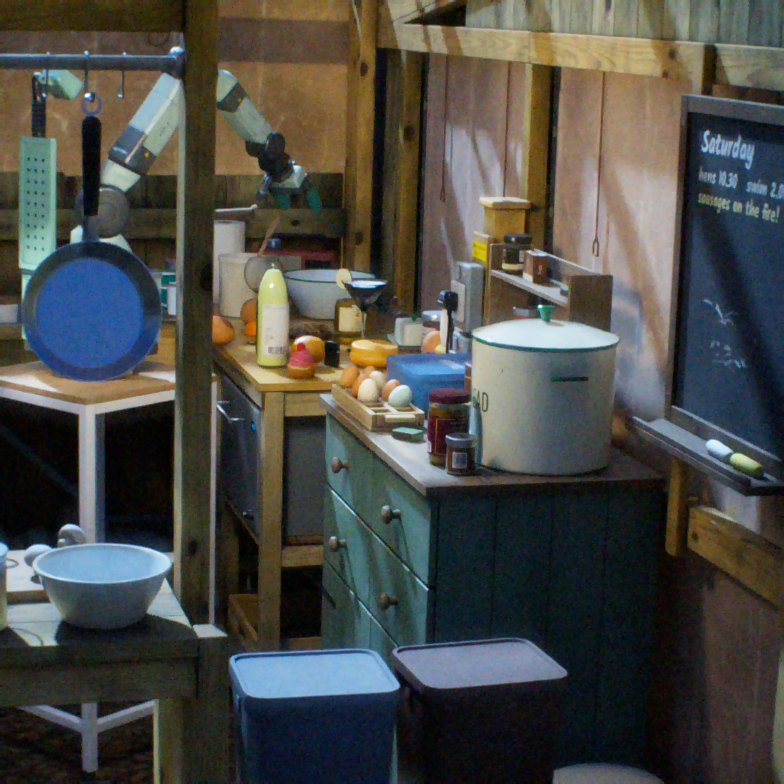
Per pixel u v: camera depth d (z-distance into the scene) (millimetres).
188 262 2779
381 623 3763
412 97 5183
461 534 3443
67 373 2693
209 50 2723
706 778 3523
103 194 4233
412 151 5214
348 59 5564
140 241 5525
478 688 2937
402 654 3083
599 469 3546
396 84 5357
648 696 3616
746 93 3292
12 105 5378
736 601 3387
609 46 3753
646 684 3608
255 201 5590
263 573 4363
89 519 4174
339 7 5568
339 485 4067
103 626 2734
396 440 3748
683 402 3381
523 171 4265
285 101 5584
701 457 3113
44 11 2672
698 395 3318
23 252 4323
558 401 3464
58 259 2699
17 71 5362
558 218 4210
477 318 4247
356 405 3914
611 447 3747
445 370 4015
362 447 3872
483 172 4707
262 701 2854
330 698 2877
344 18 5579
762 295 3068
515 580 3490
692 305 3333
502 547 3470
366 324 4902
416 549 3511
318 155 5647
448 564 3449
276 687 2913
